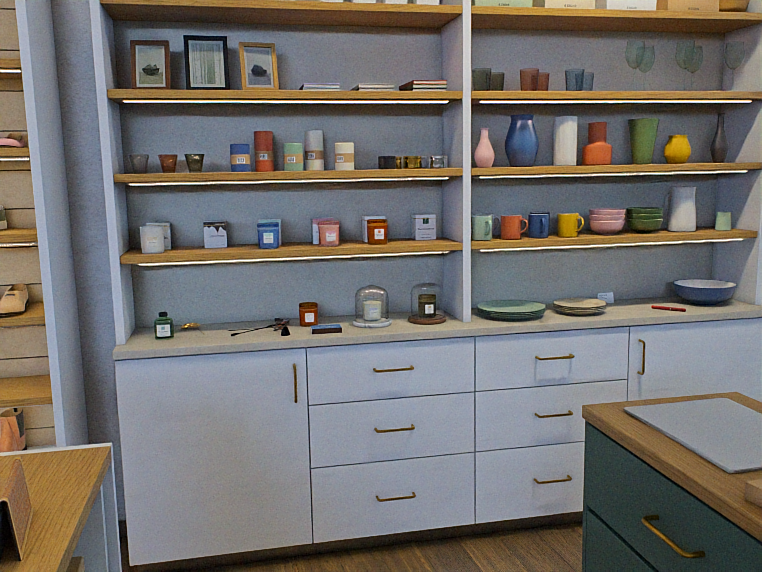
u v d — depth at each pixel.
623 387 2.908
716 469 1.333
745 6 2.954
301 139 2.877
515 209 3.102
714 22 2.929
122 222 2.652
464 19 2.659
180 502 2.608
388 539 2.861
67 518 1.146
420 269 3.055
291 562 2.752
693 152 3.234
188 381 2.551
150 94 2.477
